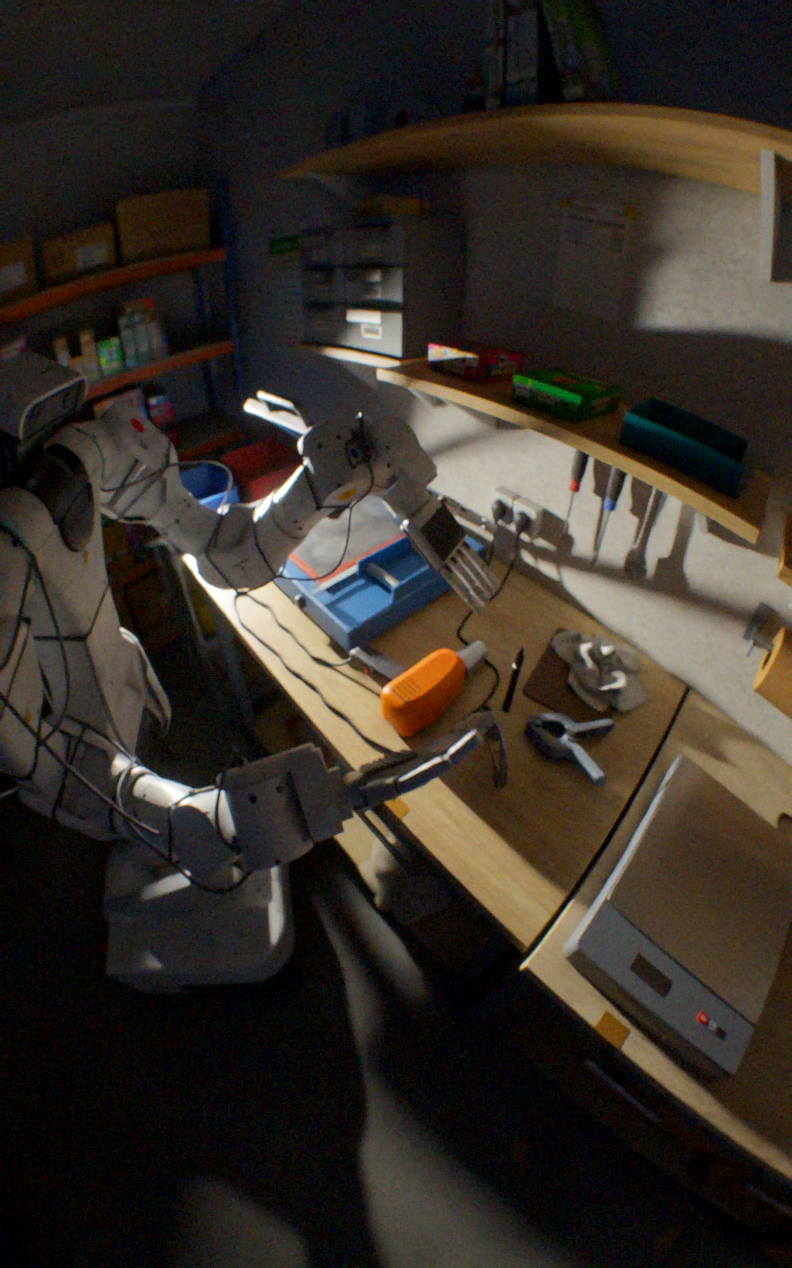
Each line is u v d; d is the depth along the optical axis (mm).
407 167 729
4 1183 448
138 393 1488
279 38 733
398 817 672
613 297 641
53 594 419
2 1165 494
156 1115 811
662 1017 387
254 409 1030
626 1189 637
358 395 1322
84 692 539
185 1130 798
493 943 686
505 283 793
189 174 1369
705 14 193
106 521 1644
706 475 475
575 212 599
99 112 909
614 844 623
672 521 755
